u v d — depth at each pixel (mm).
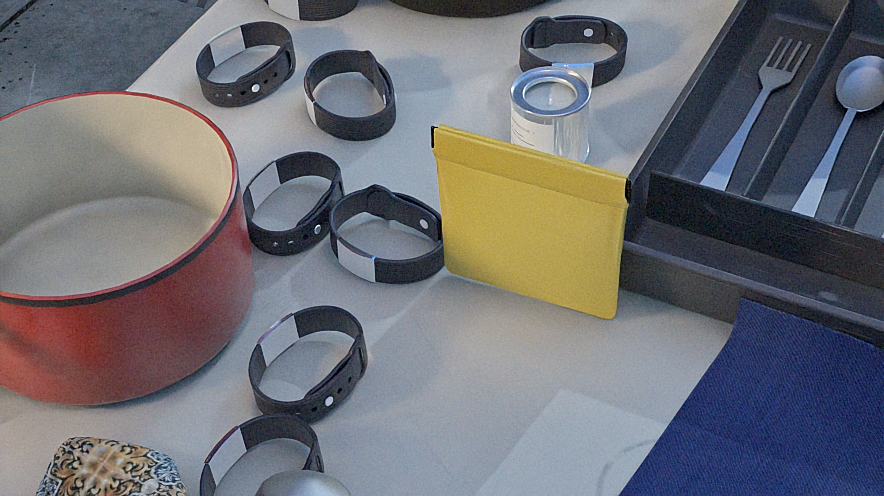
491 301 934
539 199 872
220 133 908
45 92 2309
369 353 906
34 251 972
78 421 876
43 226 986
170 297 842
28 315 823
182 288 845
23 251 973
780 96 1065
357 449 854
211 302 872
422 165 1028
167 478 816
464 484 834
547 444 853
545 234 887
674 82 1085
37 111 937
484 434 859
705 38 1121
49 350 841
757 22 1113
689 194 950
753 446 845
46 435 869
